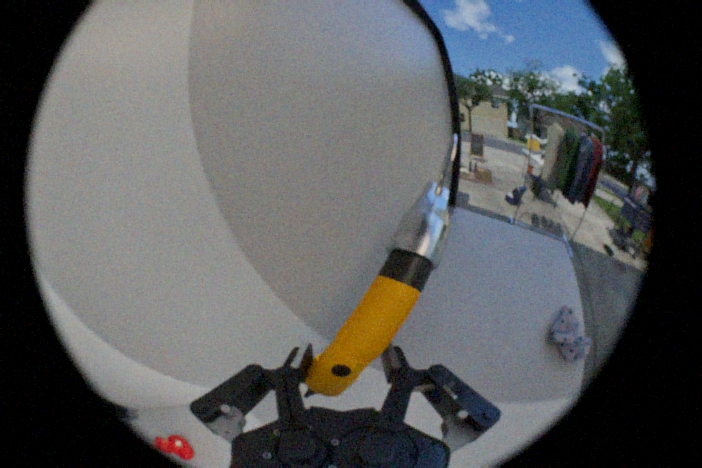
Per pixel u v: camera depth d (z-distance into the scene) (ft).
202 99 0.219
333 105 0.471
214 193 0.303
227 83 0.247
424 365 0.525
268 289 0.452
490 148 17.182
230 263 0.353
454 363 0.431
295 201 0.467
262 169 0.379
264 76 0.303
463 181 8.396
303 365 0.201
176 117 0.186
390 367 0.174
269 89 0.327
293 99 0.381
